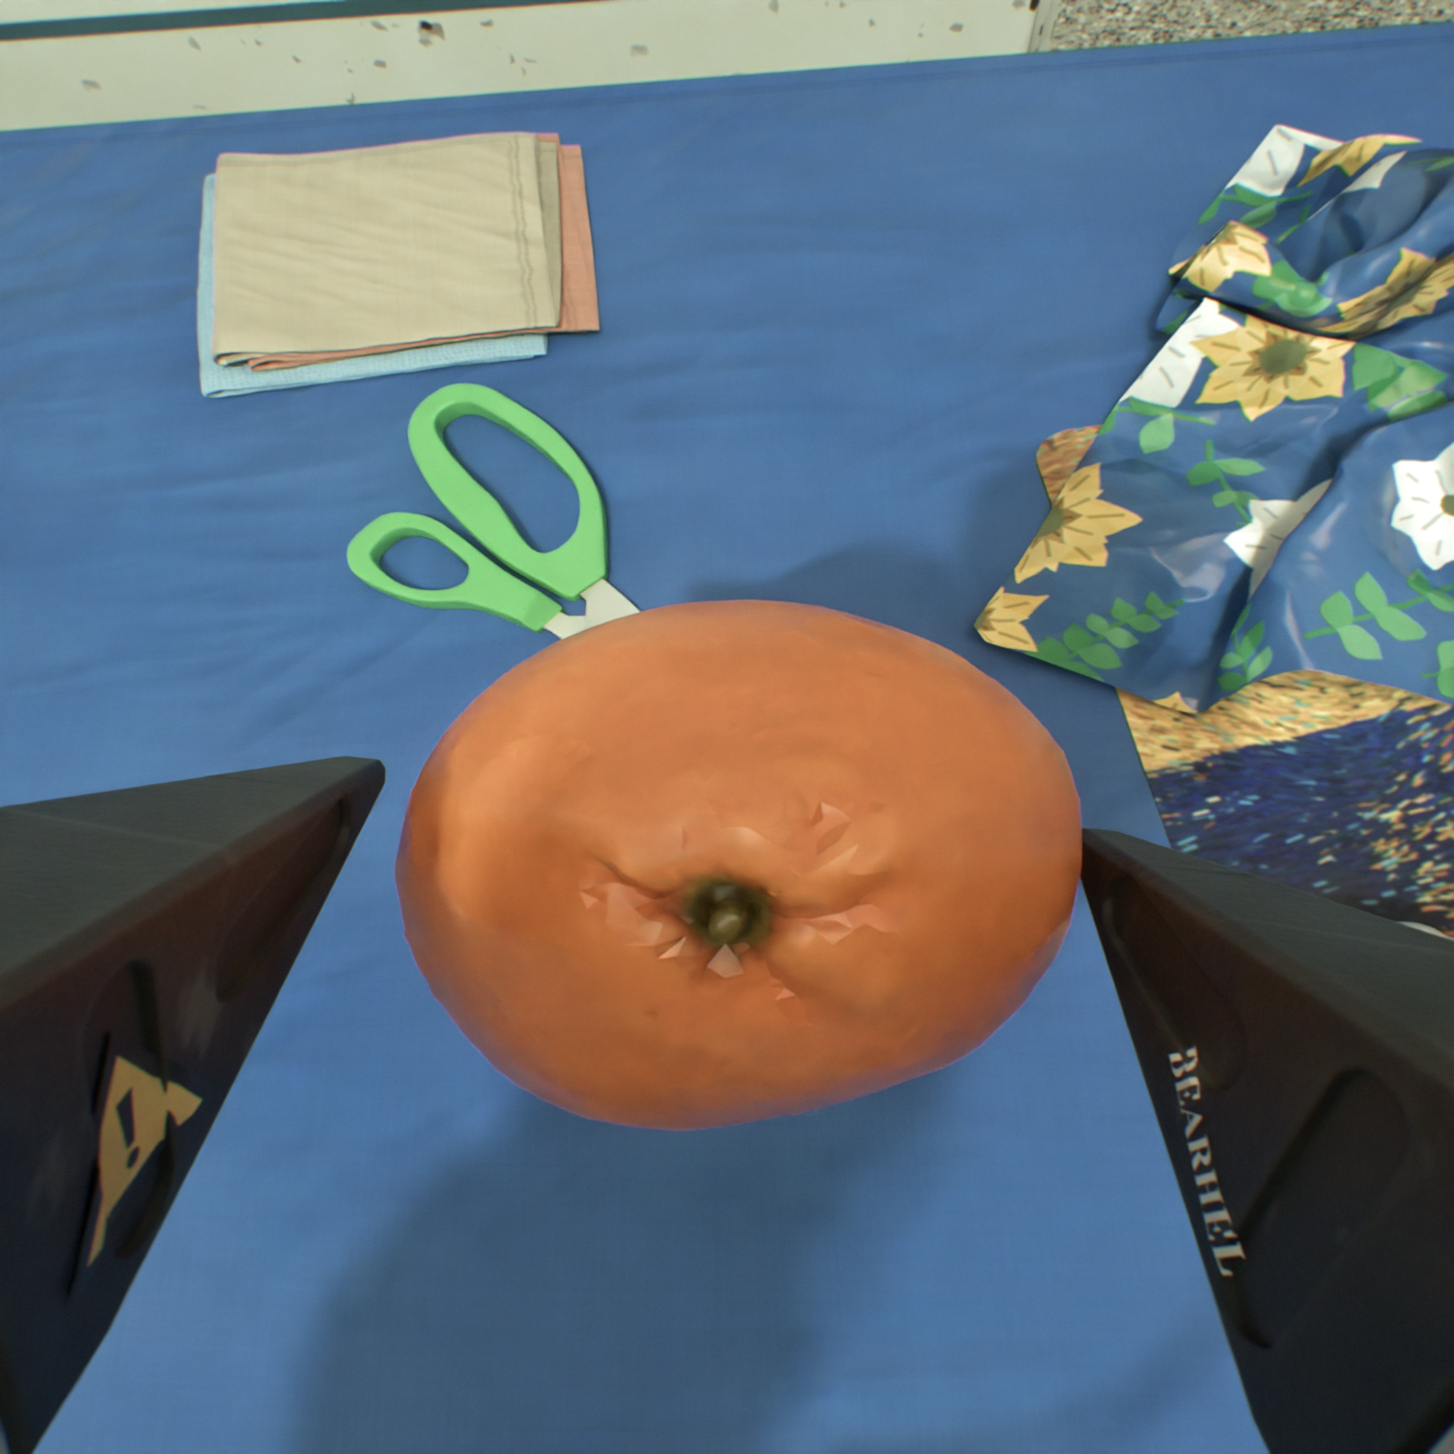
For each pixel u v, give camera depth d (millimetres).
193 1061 65
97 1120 54
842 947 71
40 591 372
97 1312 57
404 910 90
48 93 611
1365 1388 53
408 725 342
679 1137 292
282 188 414
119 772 345
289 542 371
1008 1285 273
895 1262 277
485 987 81
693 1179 288
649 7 554
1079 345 374
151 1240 63
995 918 78
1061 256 389
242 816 74
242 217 407
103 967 51
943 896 74
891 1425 264
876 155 413
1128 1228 275
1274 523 340
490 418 379
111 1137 56
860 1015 74
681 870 71
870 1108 291
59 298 421
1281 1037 65
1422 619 309
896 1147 287
